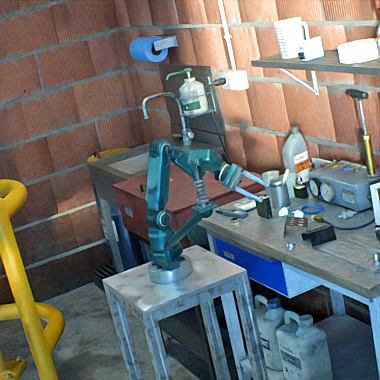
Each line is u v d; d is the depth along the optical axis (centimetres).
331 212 304.7
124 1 497.8
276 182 325.0
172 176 392.3
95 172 463.1
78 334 468.5
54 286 526.7
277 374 332.7
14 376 425.7
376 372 316.3
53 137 511.6
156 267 284.9
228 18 391.2
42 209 515.7
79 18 506.8
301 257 270.3
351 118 328.0
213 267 286.4
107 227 475.8
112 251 481.5
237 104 410.3
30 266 517.9
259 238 295.5
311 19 331.0
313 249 274.5
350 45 293.9
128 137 533.0
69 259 528.5
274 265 294.0
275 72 368.8
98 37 514.2
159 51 451.1
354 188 294.5
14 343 474.2
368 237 272.9
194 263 293.8
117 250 480.6
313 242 276.7
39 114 505.8
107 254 539.3
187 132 453.6
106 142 527.2
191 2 420.0
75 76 511.6
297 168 335.9
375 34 297.6
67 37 505.5
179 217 342.0
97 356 436.6
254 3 366.5
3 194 393.0
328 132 346.0
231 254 324.1
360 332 350.4
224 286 275.9
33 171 509.7
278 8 349.9
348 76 321.0
